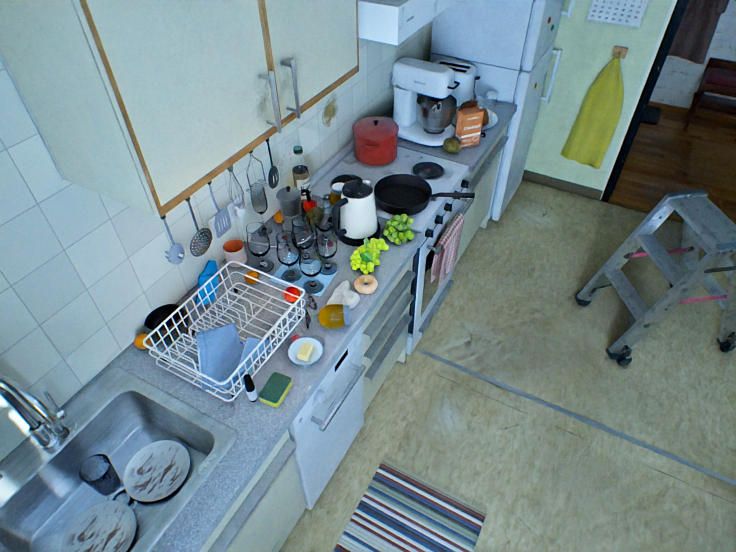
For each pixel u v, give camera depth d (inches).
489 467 91.44
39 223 49.73
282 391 59.61
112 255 58.74
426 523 84.35
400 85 98.94
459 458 92.61
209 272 71.76
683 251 110.80
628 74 125.36
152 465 61.25
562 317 116.79
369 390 90.46
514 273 127.02
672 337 112.79
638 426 97.36
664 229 139.57
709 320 116.36
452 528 83.81
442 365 107.14
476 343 111.33
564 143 143.79
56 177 49.70
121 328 63.73
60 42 37.21
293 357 64.35
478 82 117.31
